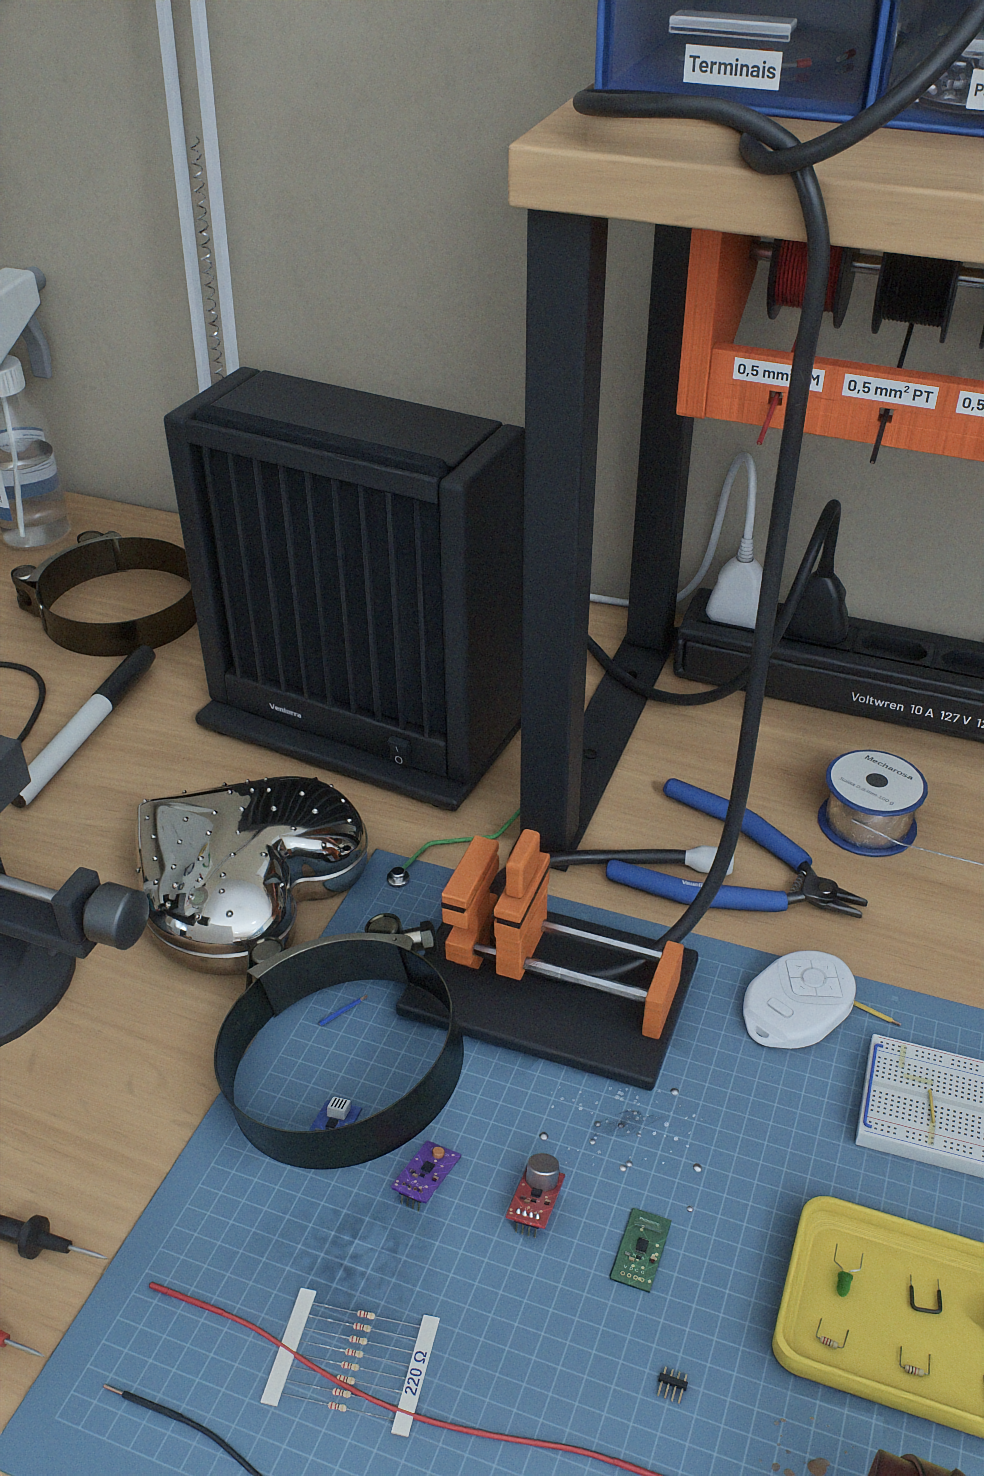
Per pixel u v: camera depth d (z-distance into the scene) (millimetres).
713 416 555
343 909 659
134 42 781
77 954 562
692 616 796
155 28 772
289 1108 568
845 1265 509
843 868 684
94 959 637
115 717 782
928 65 401
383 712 722
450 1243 520
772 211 450
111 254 875
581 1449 457
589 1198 535
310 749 740
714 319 530
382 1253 516
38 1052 594
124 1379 477
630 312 773
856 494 790
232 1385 476
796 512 811
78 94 814
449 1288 505
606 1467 454
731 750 758
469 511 618
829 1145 554
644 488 764
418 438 643
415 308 820
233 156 803
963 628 817
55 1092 577
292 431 641
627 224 743
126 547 896
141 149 821
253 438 645
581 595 595
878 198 436
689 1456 457
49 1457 456
